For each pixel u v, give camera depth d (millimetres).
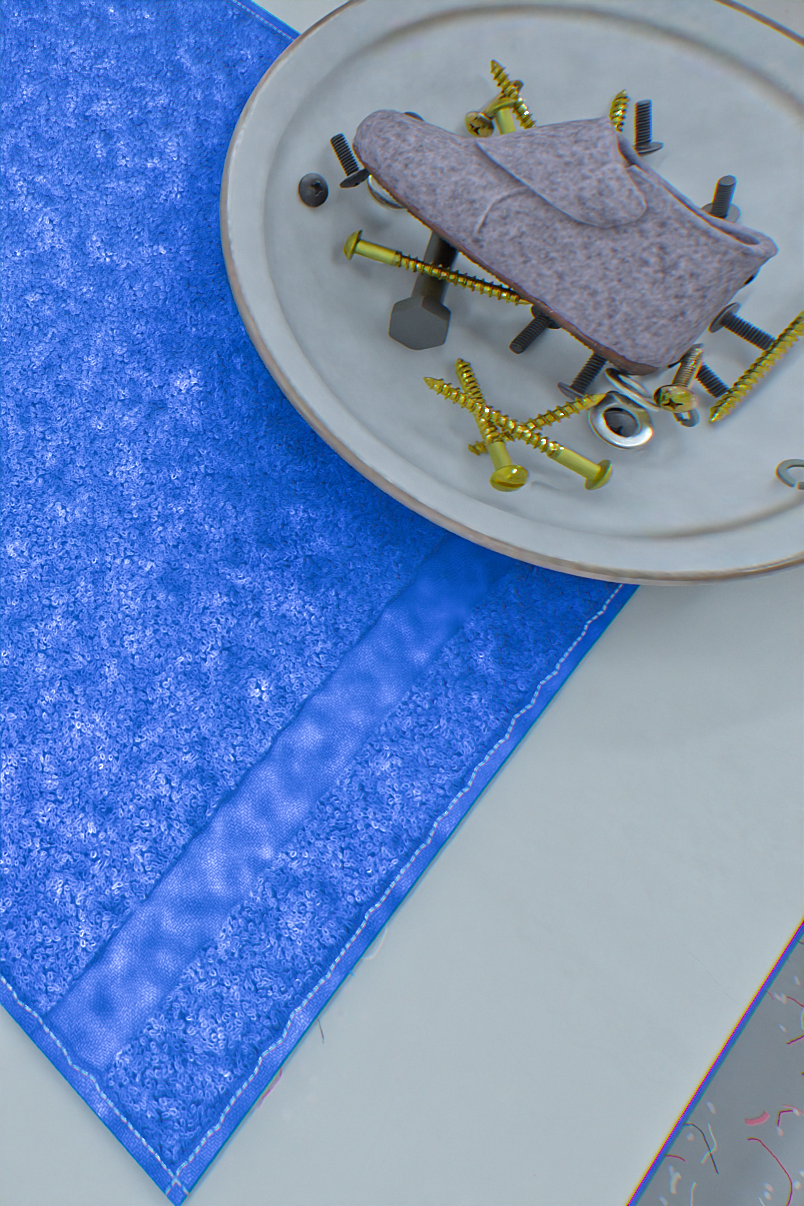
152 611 400
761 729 387
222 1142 335
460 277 413
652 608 404
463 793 375
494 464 381
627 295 375
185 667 392
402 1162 337
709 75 455
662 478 396
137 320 448
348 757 379
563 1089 344
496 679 390
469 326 436
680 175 456
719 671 395
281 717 385
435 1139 339
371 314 434
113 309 450
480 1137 339
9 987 352
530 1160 337
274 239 424
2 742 382
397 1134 339
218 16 512
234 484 419
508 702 387
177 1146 335
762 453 397
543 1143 339
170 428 429
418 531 412
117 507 416
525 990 355
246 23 510
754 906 365
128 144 484
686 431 411
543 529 370
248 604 401
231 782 376
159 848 368
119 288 454
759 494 384
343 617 399
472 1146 338
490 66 468
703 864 370
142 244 463
